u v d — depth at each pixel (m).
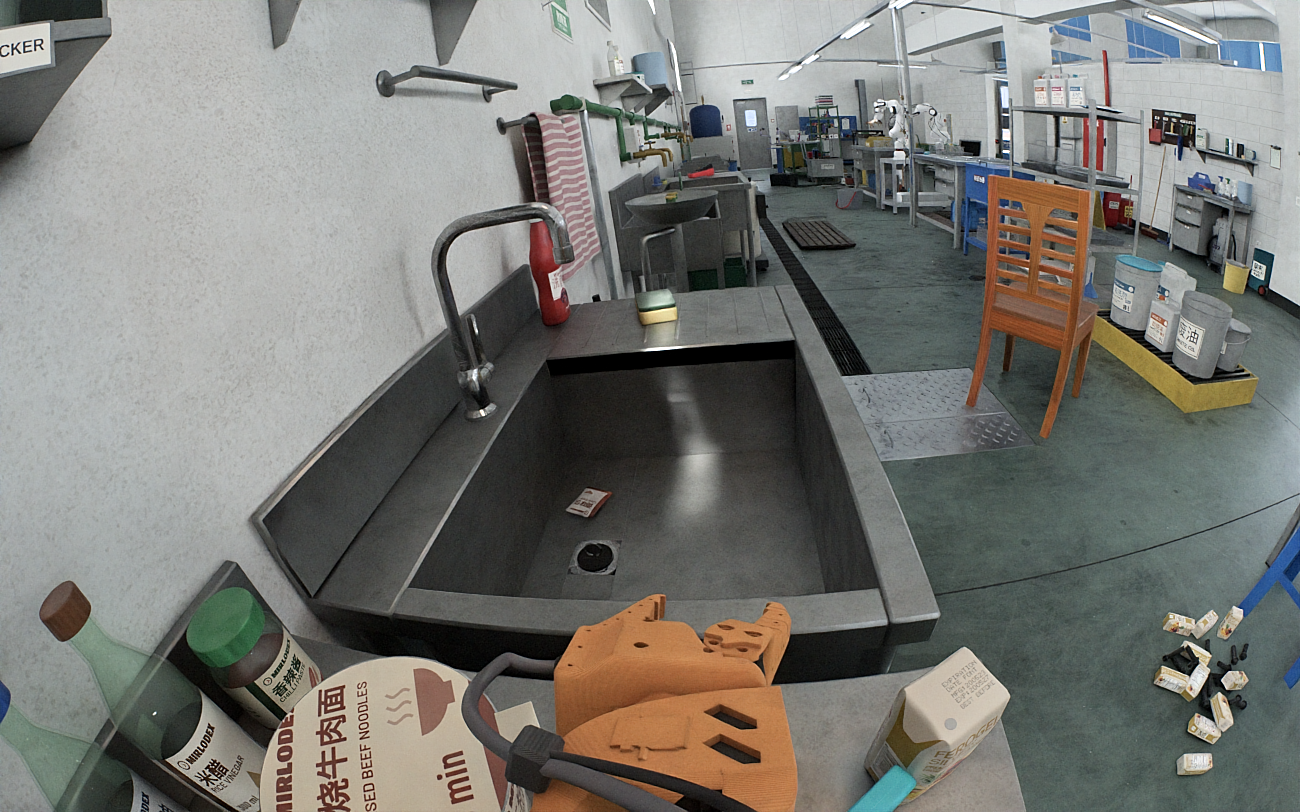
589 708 0.141
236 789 0.181
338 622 0.401
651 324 0.876
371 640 0.434
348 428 0.476
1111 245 2.236
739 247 4.031
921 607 0.311
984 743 0.210
